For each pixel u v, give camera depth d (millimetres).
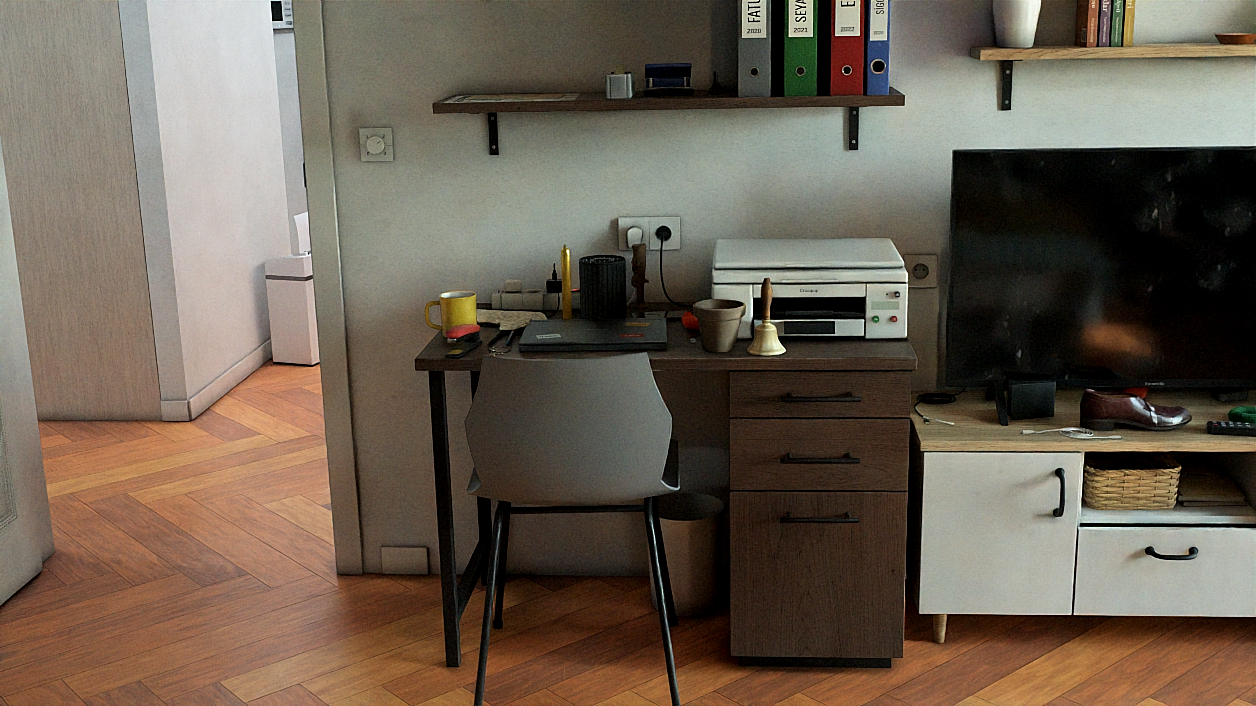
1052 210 3185
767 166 3427
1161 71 3299
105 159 4966
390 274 3569
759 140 3413
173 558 3911
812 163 3417
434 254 3547
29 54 4893
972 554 3179
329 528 4106
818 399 2937
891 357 2938
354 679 3194
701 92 3304
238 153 5701
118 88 4899
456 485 3698
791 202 3444
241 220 5734
